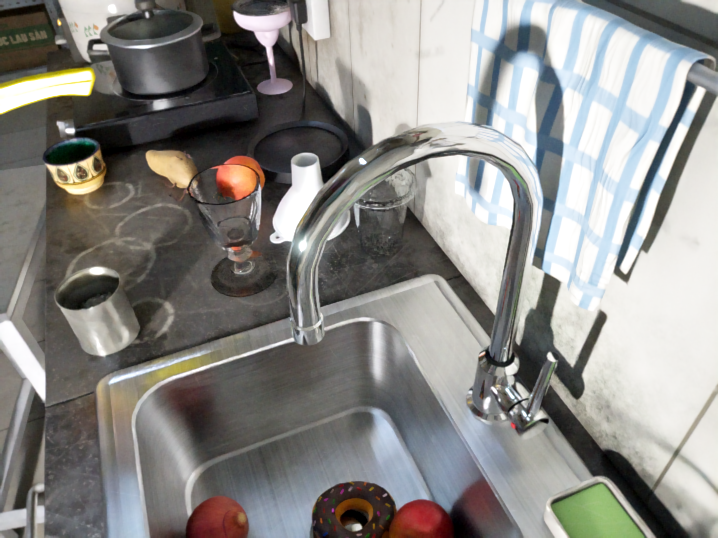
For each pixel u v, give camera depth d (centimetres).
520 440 60.1
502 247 66.5
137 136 105.9
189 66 108.4
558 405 63.3
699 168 38.6
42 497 142.7
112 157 105.9
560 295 58.3
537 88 43.4
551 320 61.1
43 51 312.1
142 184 98.9
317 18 99.5
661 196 42.4
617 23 36.3
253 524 72.1
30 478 146.6
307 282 39.9
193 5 300.7
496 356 56.6
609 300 51.3
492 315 73.5
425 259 81.8
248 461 78.5
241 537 66.0
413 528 63.7
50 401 66.4
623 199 39.5
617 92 37.4
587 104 40.1
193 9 306.0
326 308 74.9
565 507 52.5
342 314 74.2
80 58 132.3
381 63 84.7
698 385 44.2
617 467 57.4
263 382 73.9
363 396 82.7
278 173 96.0
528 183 42.1
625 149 37.6
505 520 55.3
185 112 106.4
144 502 57.0
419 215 87.5
